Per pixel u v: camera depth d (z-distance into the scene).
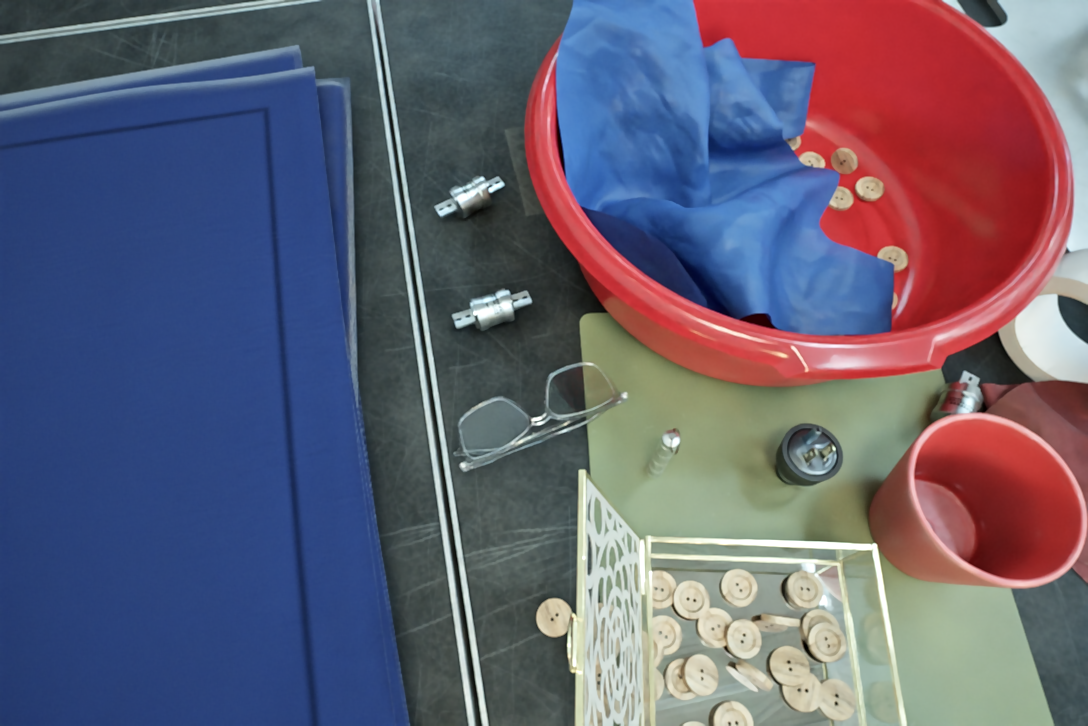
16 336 0.540
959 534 0.504
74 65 0.723
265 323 0.542
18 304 0.553
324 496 0.484
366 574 0.462
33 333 0.542
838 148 0.668
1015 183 0.517
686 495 0.525
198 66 0.674
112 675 0.437
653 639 0.461
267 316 0.545
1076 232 0.618
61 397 0.519
